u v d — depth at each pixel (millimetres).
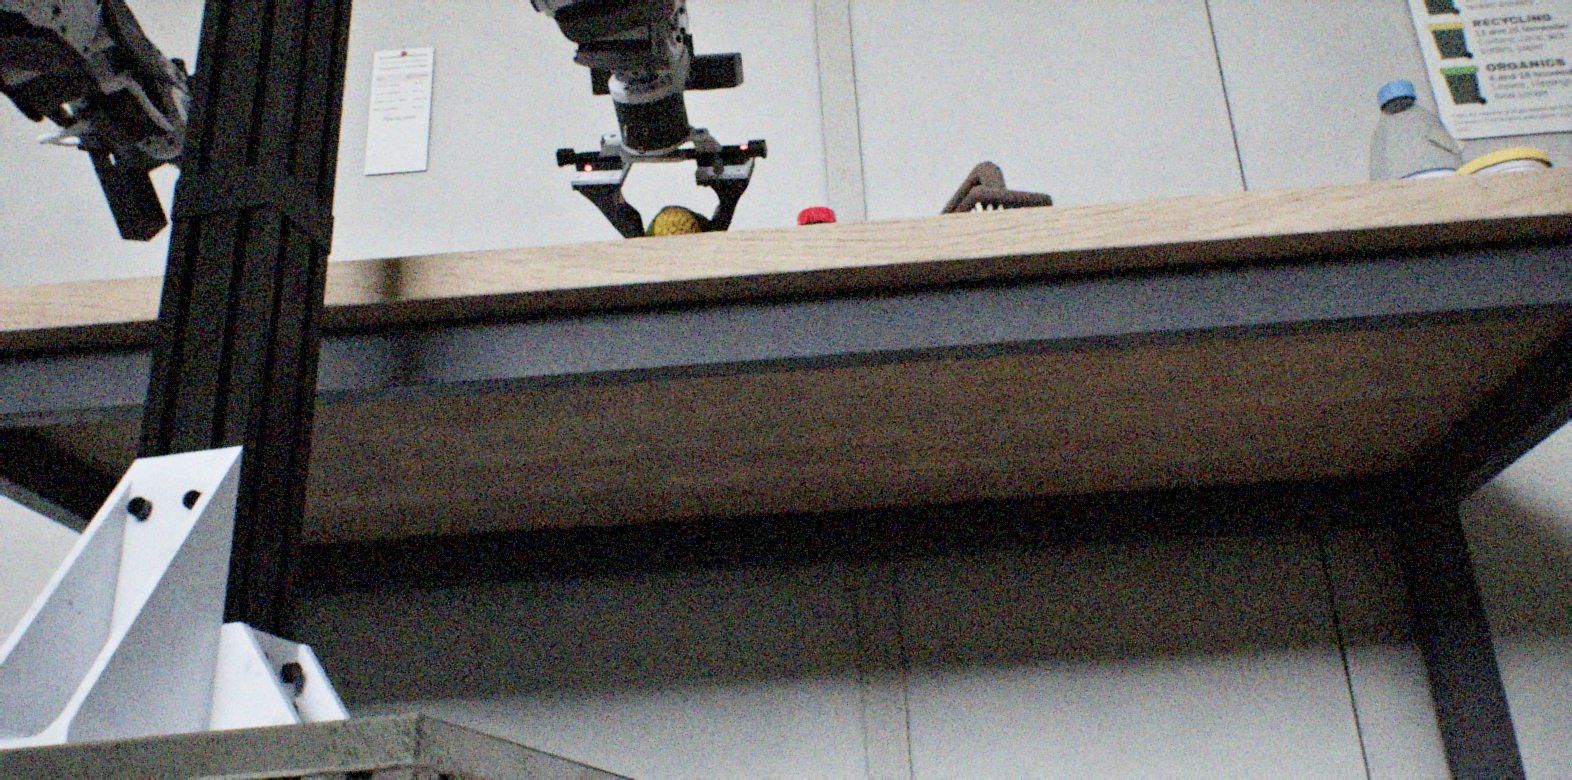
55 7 814
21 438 1089
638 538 1423
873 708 1381
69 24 834
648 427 1164
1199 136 1616
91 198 1703
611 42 887
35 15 796
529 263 919
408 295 917
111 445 1145
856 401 1129
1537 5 1647
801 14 1730
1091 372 1094
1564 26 1632
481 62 1739
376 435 1152
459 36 1758
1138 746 1351
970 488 1368
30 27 816
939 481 1342
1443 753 1327
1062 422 1200
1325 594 1395
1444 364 1113
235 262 710
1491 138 1586
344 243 1649
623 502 1358
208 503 626
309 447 720
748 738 1383
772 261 906
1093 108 1643
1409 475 1366
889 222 911
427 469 1238
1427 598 1323
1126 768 1344
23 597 1503
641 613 1442
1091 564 1426
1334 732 1342
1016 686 1383
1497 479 1428
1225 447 1285
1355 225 884
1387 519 1371
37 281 1661
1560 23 1635
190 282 715
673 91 1019
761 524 1419
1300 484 1391
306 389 724
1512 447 1167
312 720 655
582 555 1420
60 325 930
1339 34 1657
